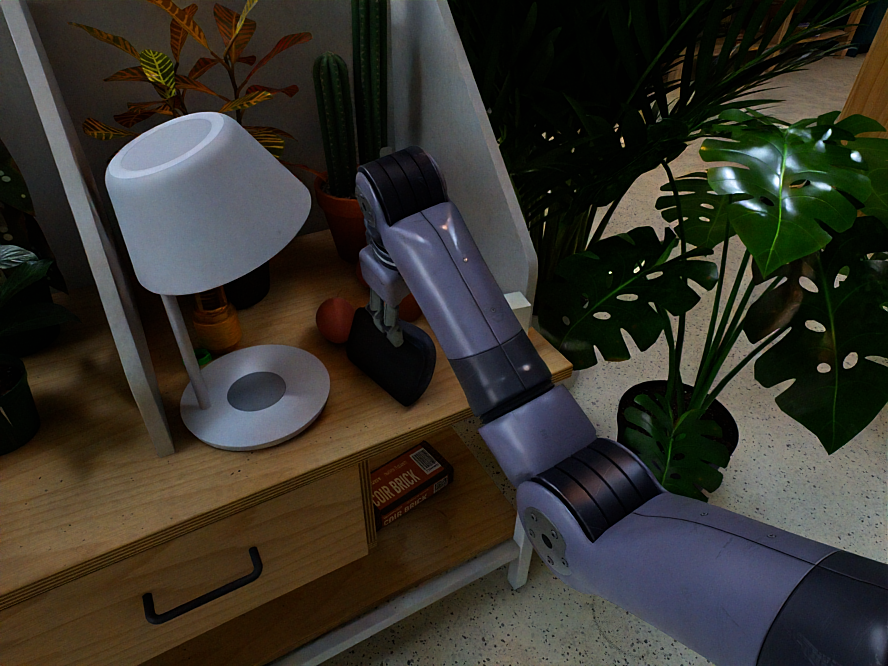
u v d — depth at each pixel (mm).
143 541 632
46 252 780
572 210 1098
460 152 922
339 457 717
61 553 610
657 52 1058
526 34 1029
